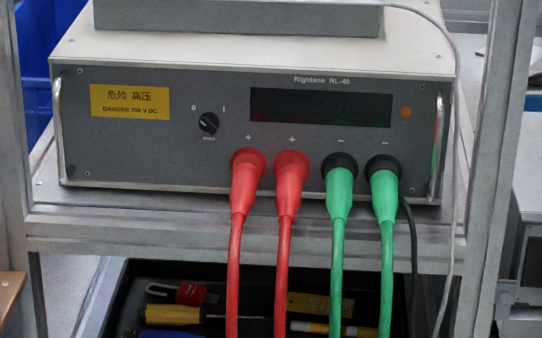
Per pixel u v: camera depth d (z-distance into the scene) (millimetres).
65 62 1088
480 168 1045
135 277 1599
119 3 1149
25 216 1117
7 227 1127
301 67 1079
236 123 1116
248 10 1149
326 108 1099
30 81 1607
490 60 990
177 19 1157
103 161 1150
